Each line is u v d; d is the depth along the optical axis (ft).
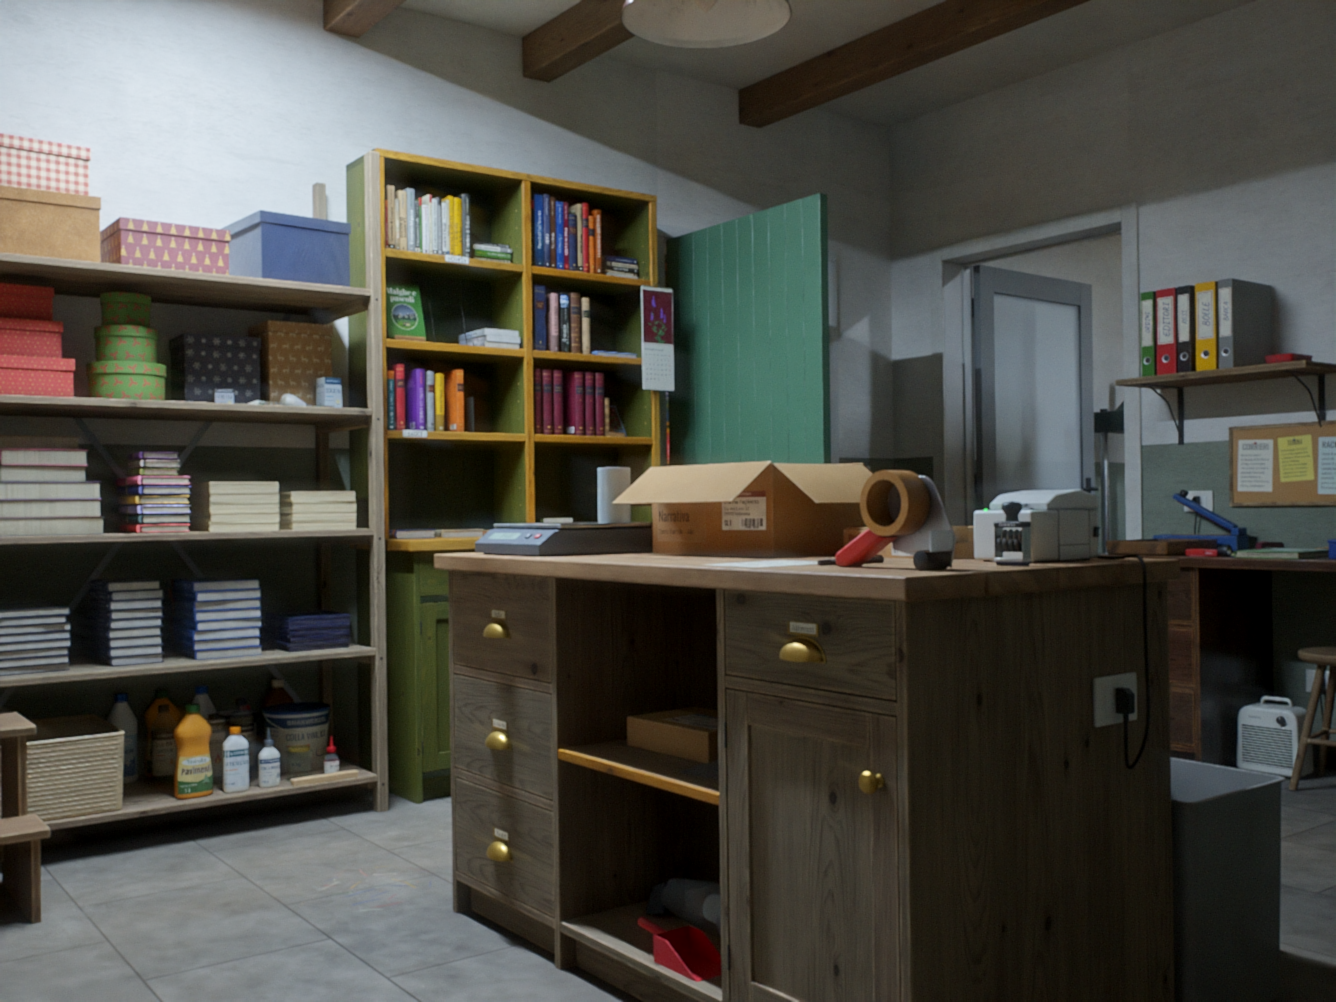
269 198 13.983
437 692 13.463
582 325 15.585
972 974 6.158
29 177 11.400
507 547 9.133
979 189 18.514
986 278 19.460
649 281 16.058
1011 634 6.365
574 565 8.095
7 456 11.168
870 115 19.354
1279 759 13.956
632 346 16.422
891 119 19.570
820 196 14.806
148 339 12.087
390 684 13.796
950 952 6.063
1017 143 17.956
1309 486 14.618
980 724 6.214
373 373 12.954
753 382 15.795
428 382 14.292
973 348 21.129
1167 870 7.179
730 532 8.584
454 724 9.676
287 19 14.127
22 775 9.989
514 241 15.131
